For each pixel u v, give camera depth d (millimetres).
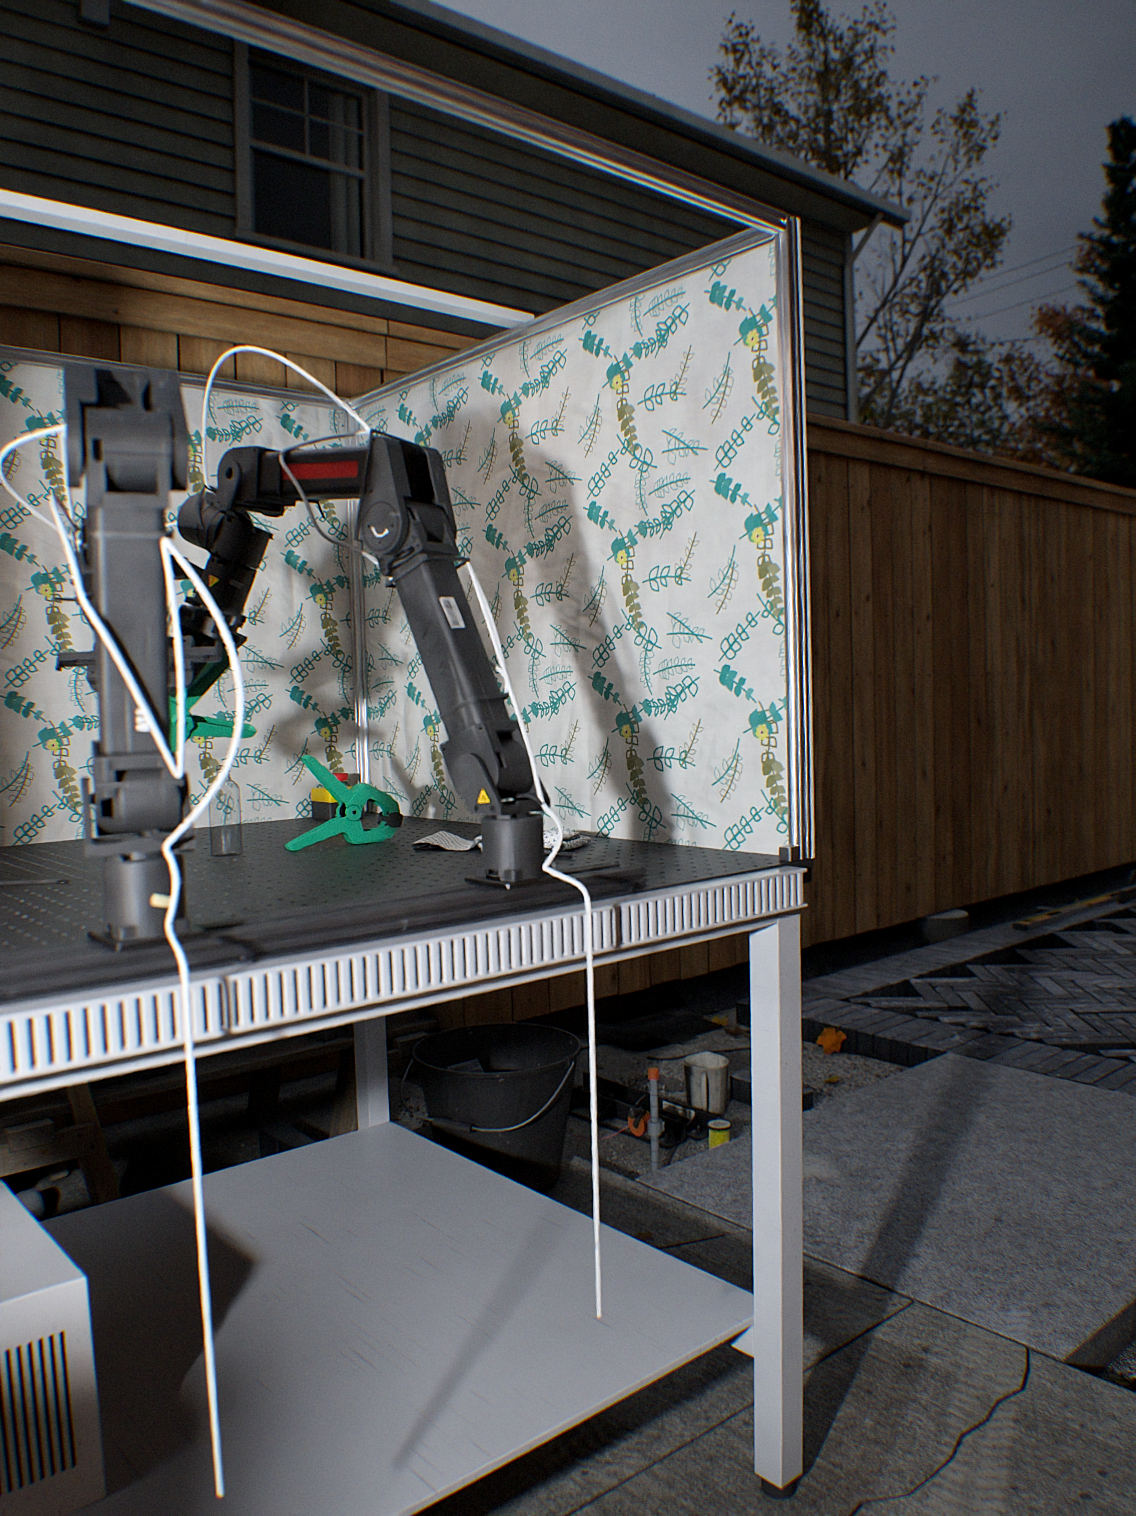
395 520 1123
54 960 810
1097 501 5695
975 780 5025
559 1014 3687
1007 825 5214
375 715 2085
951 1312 1807
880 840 4576
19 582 1718
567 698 1679
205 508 1320
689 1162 2454
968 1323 1769
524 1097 2236
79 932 1018
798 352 1324
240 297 2773
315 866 1410
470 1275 1522
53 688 1756
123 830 876
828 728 4340
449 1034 2510
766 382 1368
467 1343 1355
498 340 1730
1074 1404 1546
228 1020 853
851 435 4370
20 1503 1026
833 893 4388
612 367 1567
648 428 1522
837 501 4349
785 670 1349
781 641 1375
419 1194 1785
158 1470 1122
